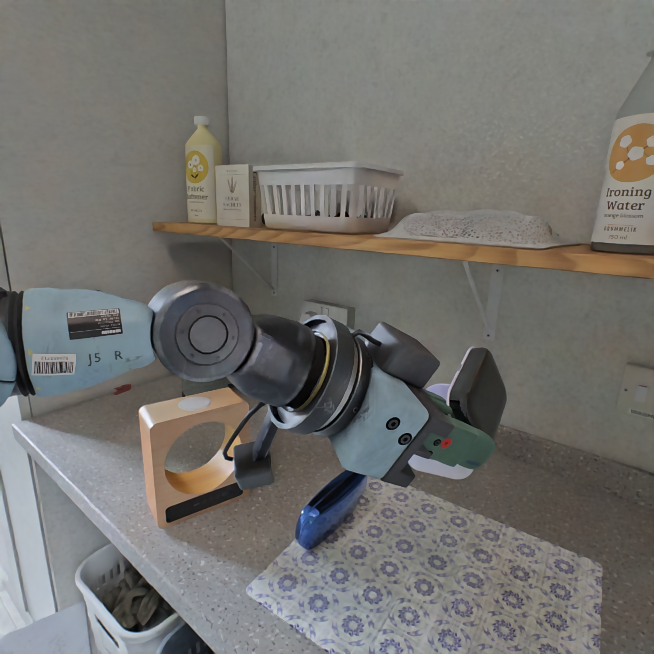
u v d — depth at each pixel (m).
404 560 0.576
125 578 1.106
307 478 0.752
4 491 1.226
